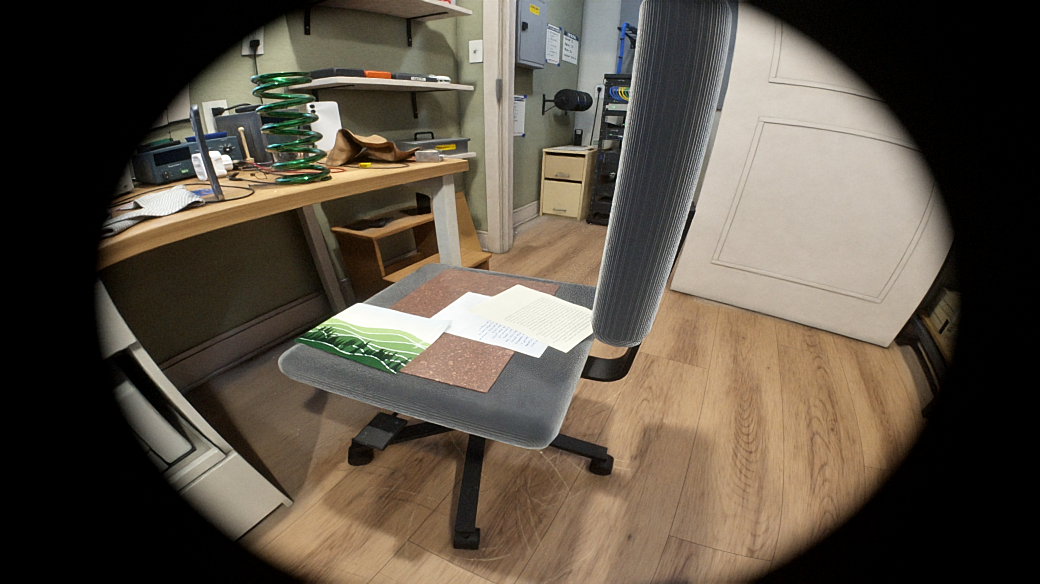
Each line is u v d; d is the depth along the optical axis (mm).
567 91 2268
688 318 1457
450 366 514
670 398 1042
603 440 902
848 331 1320
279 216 1117
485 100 1580
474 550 639
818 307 1346
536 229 2497
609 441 899
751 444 881
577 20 2317
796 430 917
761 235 1339
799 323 1433
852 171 1060
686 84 195
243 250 1049
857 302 1252
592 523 697
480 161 1793
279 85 446
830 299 1306
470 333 590
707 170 1326
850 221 1140
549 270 1864
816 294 1328
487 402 456
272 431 881
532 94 2180
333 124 900
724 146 1248
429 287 738
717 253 1468
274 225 1113
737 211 1344
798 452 848
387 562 603
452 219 893
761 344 1295
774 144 1154
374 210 1457
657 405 1016
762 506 715
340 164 726
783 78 1023
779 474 791
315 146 878
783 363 1191
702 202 1400
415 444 875
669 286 1723
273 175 641
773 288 1414
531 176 2547
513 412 442
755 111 1130
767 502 724
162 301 879
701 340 1316
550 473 811
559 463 837
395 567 595
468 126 1708
